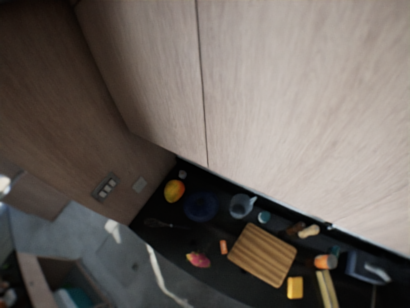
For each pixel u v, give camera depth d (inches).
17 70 6.38
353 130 5.32
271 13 4.03
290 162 9.53
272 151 9.81
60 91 10.92
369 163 5.65
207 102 9.76
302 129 7.26
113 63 11.40
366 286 15.90
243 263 24.39
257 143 10.08
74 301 30.52
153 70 9.85
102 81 15.01
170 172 39.95
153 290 44.79
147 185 32.90
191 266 25.20
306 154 8.24
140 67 10.22
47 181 12.41
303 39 4.16
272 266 23.24
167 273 49.65
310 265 22.30
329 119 5.86
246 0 4.04
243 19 4.76
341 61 3.83
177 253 26.97
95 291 40.03
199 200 32.31
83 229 60.31
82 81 12.72
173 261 25.89
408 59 2.10
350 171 6.84
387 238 7.67
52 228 58.60
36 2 4.99
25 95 7.83
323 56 4.16
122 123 20.81
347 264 19.90
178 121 13.21
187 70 8.49
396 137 3.88
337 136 6.13
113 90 15.31
